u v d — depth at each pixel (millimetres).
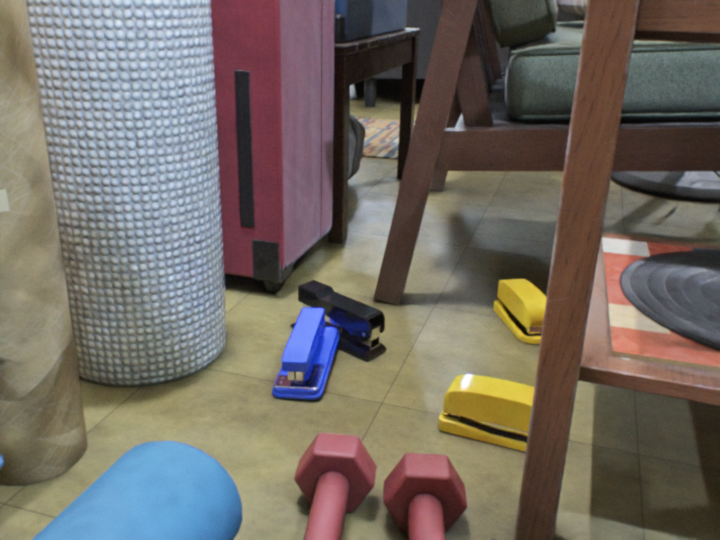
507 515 711
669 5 486
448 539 679
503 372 970
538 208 1678
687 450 819
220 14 1027
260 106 1058
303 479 696
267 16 1007
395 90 3392
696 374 607
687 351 634
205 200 887
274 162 1083
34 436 721
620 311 708
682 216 1646
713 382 596
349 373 957
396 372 963
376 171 1963
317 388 890
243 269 1168
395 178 1899
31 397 706
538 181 1905
